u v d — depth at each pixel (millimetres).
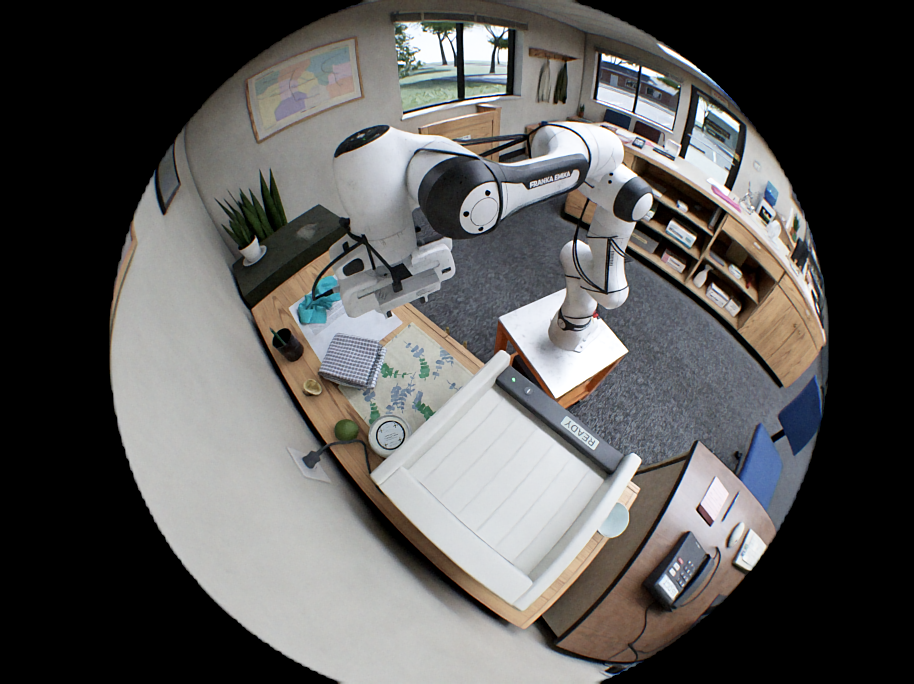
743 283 1476
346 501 558
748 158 1711
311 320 939
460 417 575
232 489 223
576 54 2370
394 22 964
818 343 748
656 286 2024
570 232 2359
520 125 2949
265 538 209
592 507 441
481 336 1776
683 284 1906
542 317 1109
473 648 280
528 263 2125
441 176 244
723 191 1330
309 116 1313
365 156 240
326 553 298
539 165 281
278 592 145
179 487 128
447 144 278
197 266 573
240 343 661
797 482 792
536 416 572
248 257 1110
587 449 511
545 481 505
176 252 409
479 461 531
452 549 395
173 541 56
